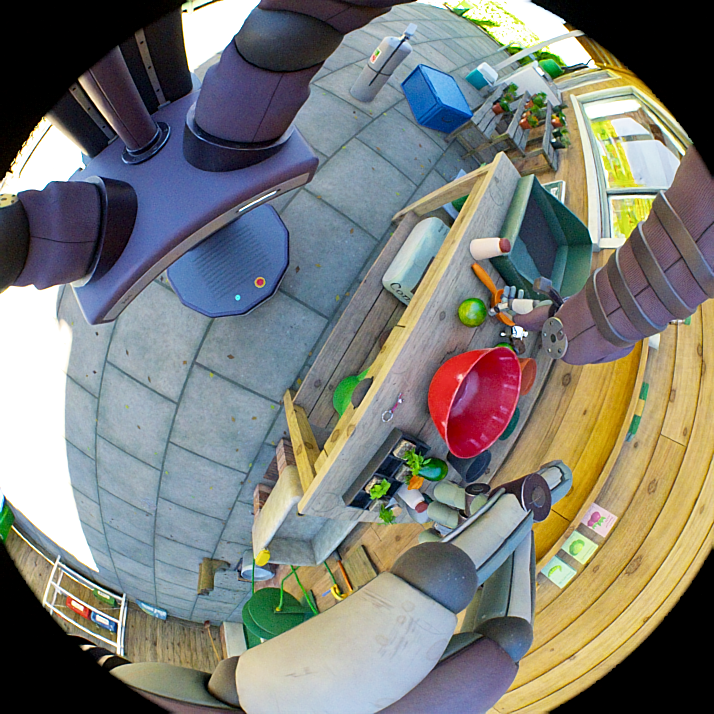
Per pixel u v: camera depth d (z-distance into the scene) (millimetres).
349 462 544
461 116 997
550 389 670
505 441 708
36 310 435
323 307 1298
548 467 64
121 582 889
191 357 1071
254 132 164
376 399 528
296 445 813
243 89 101
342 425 639
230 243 818
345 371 1183
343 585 878
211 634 1388
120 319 835
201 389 1129
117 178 133
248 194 241
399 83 976
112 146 98
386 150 1160
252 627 654
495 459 706
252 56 62
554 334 186
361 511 609
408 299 1088
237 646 1263
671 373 249
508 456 707
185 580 1287
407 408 570
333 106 928
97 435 841
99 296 177
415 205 1055
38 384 514
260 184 239
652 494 189
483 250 498
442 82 807
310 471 633
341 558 1047
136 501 1018
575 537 299
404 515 697
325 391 1167
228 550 1414
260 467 1371
